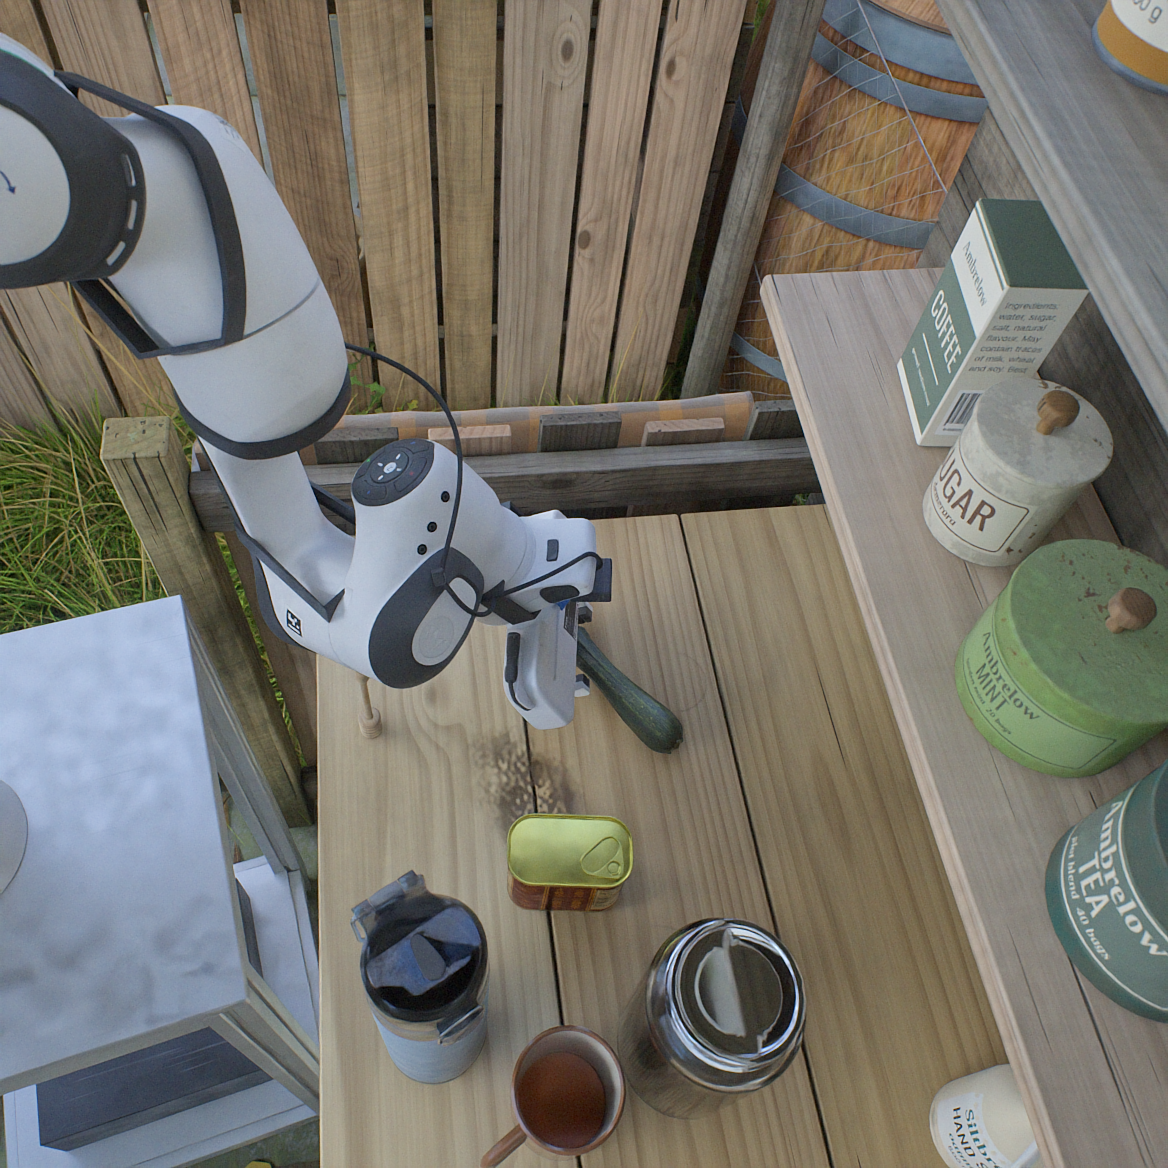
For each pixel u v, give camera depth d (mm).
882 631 653
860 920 901
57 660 954
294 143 1624
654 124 1685
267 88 1545
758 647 1034
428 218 1775
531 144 1683
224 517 1051
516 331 2023
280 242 588
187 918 847
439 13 1487
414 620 742
